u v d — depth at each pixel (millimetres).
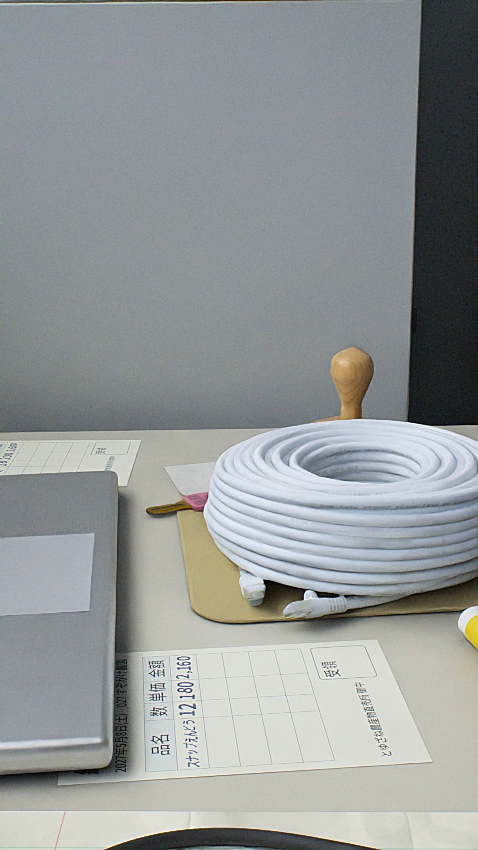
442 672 521
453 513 572
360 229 896
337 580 569
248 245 897
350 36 854
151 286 905
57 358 920
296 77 862
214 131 872
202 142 874
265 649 544
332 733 473
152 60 856
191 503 719
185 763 453
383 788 436
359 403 827
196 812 421
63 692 474
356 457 675
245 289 907
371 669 524
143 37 851
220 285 906
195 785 439
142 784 440
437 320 2365
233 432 886
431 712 488
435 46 2210
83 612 546
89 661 499
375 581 568
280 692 505
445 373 2398
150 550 662
